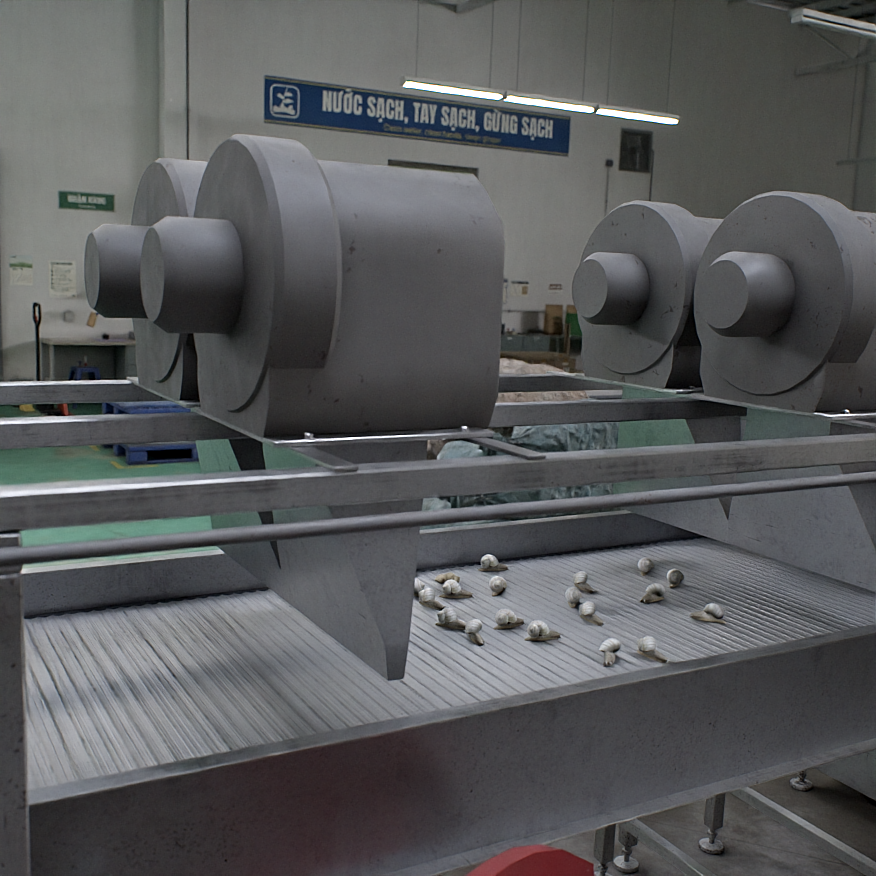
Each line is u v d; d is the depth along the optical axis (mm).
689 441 2203
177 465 8447
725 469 1456
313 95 12857
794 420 1931
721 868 2882
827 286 1743
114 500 1043
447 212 1375
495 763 1432
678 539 2682
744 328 1798
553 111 14610
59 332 11830
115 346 12068
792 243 1803
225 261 1302
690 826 3100
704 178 16154
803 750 1754
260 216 1257
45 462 8361
